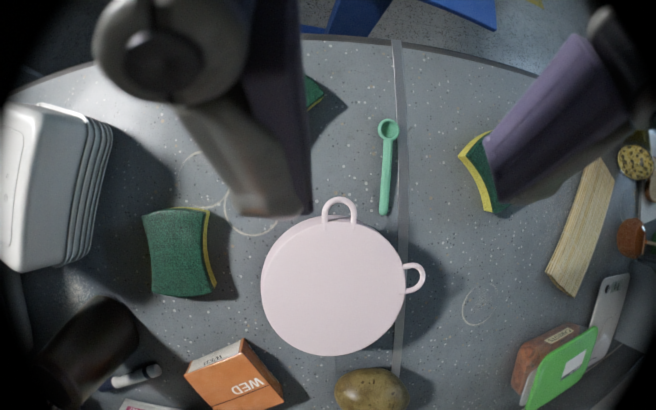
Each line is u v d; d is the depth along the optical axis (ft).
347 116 1.036
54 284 0.878
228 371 0.933
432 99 1.084
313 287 0.829
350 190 1.062
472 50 4.253
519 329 1.279
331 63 1.009
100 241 0.916
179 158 0.951
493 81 1.126
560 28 4.615
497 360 1.275
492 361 1.268
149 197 0.943
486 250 1.185
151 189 0.942
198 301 1.005
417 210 1.111
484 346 1.244
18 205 0.494
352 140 1.047
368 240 0.843
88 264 0.911
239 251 1.016
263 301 0.810
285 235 0.858
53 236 0.653
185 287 0.906
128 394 0.974
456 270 1.166
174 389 1.012
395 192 1.090
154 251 0.878
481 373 1.264
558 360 1.074
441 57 1.076
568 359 1.096
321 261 0.826
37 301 0.858
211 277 0.968
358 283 0.850
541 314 1.303
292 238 0.808
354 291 0.850
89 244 0.895
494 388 1.302
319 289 0.833
